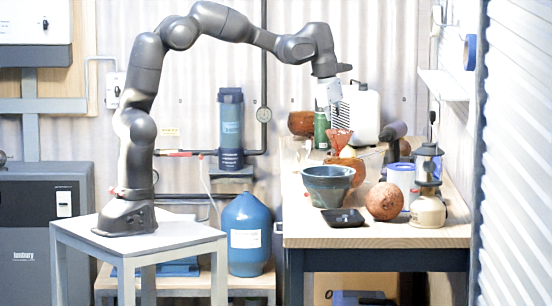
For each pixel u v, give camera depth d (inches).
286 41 169.85
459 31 170.88
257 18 211.29
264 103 210.72
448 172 189.79
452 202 170.71
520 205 125.98
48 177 205.78
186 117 214.07
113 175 215.88
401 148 195.53
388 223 160.44
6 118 213.95
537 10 117.99
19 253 208.19
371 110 202.70
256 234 203.08
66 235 170.73
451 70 178.37
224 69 212.45
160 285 202.21
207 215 210.21
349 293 203.12
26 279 209.07
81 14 209.67
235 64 212.86
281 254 218.59
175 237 166.52
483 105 147.66
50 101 210.84
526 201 125.29
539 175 117.14
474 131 148.78
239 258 203.61
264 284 202.30
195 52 212.29
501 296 136.28
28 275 208.94
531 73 120.69
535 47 121.04
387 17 211.50
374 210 160.08
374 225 159.52
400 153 195.78
